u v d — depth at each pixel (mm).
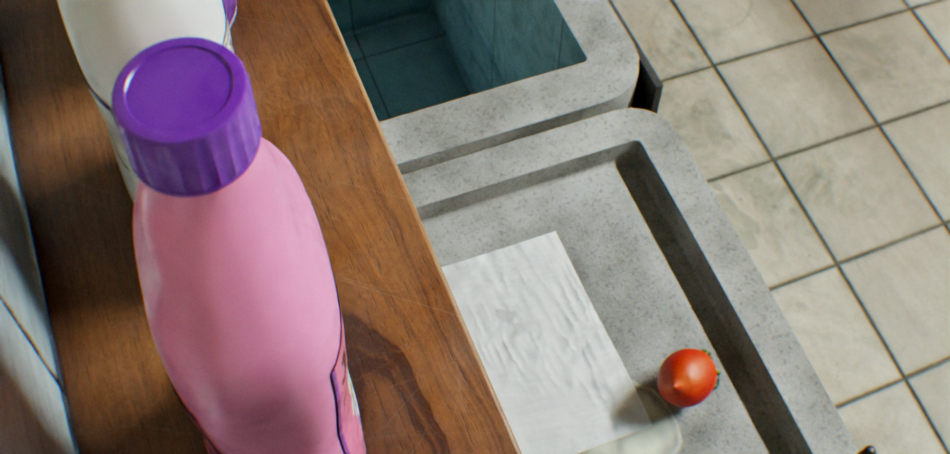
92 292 557
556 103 1294
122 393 529
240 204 327
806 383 1140
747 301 1188
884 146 2269
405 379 536
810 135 2279
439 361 542
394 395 532
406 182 1259
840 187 2215
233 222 328
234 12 645
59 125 610
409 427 524
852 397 1981
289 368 352
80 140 605
